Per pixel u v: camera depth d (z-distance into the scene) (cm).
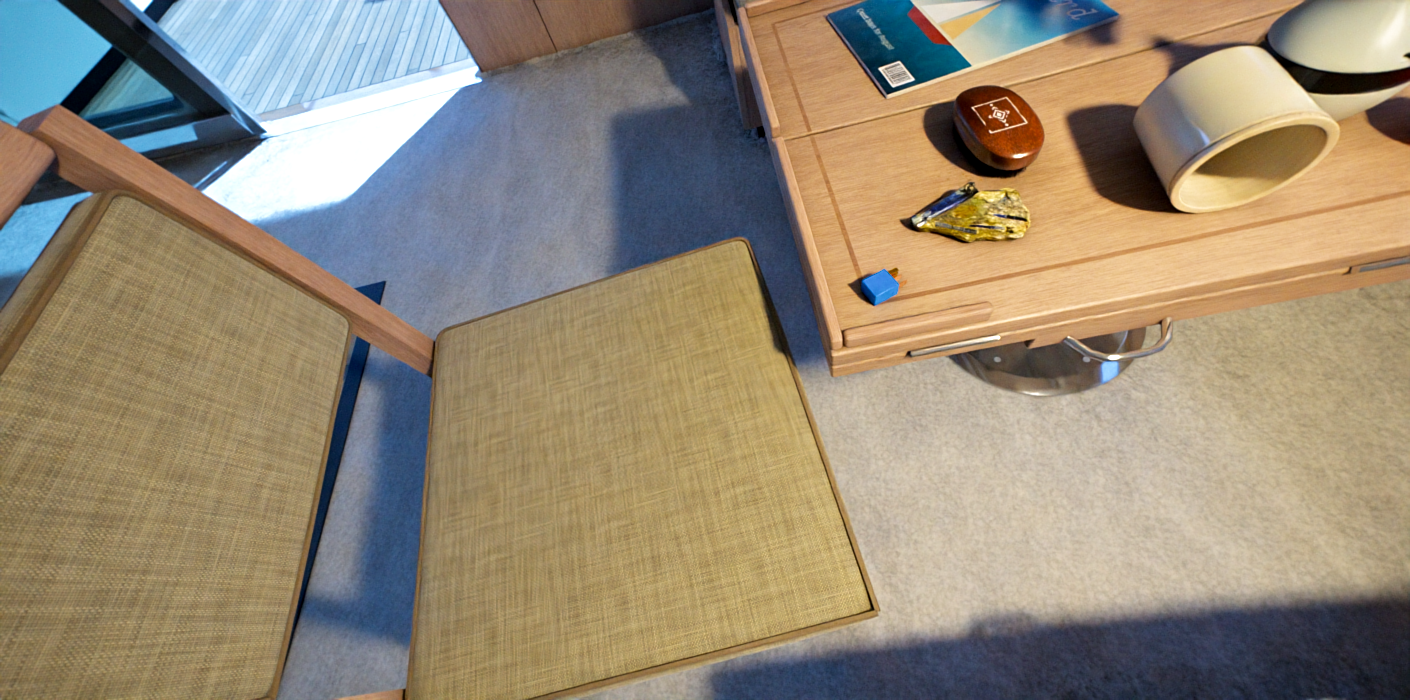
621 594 44.9
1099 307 44.4
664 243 129.4
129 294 36.7
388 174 170.2
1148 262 44.8
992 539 82.7
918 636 78.3
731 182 135.3
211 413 38.7
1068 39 60.5
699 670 81.9
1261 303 47.7
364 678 91.9
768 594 42.5
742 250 61.5
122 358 35.1
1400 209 42.8
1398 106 47.4
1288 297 47.3
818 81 66.2
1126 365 91.4
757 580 43.2
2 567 27.8
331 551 105.7
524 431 55.2
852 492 90.7
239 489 38.8
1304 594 72.4
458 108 182.0
